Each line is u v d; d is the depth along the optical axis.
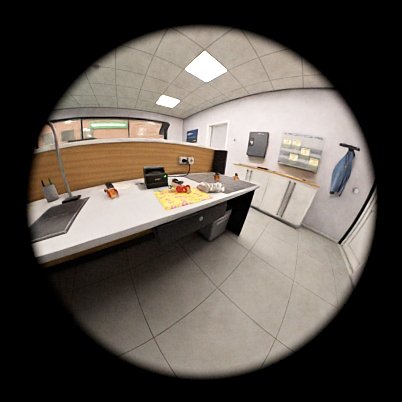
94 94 1.081
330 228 1.084
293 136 1.303
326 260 0.751
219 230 1.206
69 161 0.364
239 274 0.785
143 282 0.632
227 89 1.555
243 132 2.073
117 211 0.307
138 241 0.983
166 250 0.980
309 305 0.400
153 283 0.645
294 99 1.013
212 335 0.359
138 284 0.605
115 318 0.334
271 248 1.067
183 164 1.042
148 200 0.414
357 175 0.619
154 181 0.550
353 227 0.744
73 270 0.469
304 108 0.961
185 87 1.588
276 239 1.214
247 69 0.891
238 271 0.814
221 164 1.233
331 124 0.733
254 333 0.344
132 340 0.256
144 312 0.434
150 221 0.288
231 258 0.955
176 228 0.366
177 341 0.313
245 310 0.497
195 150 1.066
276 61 0.569
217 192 0.587
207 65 0.938
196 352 0.265
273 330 0.332
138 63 0.746
